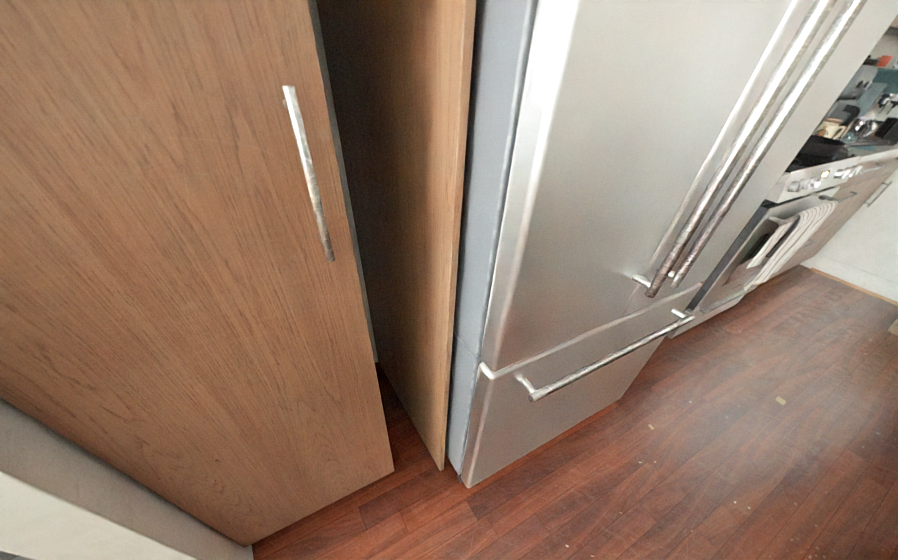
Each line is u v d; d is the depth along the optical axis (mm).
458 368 810
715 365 1746
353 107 751
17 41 256
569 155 398
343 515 1099
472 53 414
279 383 611
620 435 1393
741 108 521
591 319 740
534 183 402
